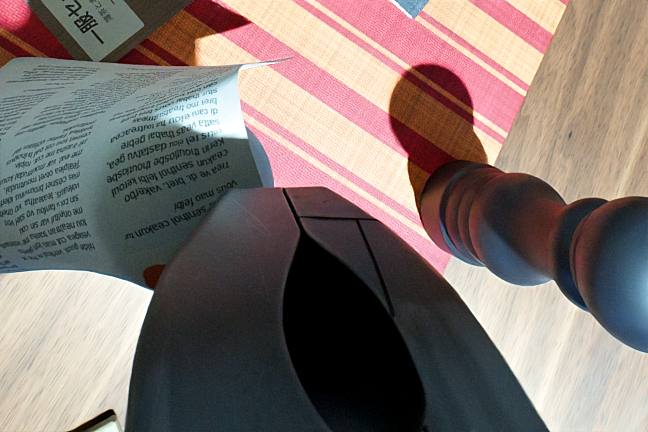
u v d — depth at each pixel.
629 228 0.187
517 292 0.324
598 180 0.353
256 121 0.303
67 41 0.285
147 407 0.075
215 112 0.159
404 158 0.320
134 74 0.251
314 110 0.312
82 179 0.158
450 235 0.287
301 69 0.315
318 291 0.118
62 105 0.205
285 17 0.318
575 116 0.357
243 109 0.302
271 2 0.318
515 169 0.339
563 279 0.210
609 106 0.366
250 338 0.088
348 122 0.316
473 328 0.096
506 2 0.359
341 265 0.111
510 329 0.318
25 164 0.174
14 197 0.169
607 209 0.198
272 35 0.314
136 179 0.154
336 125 0.314
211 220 0.123
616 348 0.333
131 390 0.079
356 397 0.108
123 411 0.262
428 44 0.339
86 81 0.242
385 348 0.098
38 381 0.255
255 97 0.305
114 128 0.163
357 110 0.319
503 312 0.319
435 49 0.339
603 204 0.205
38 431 0.252
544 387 0.317
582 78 0.365
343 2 0.329
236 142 0.157
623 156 0.361
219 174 0.156
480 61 0.346
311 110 0.312
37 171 0.169
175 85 0.199
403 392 0.091
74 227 0.157
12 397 0.252
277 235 0.118
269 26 0.315
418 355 0.089
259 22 0.314
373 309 0.103
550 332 0.324
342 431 0.113
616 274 0.182
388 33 0.333
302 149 0.306
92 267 0.158
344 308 0.111
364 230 0.124
